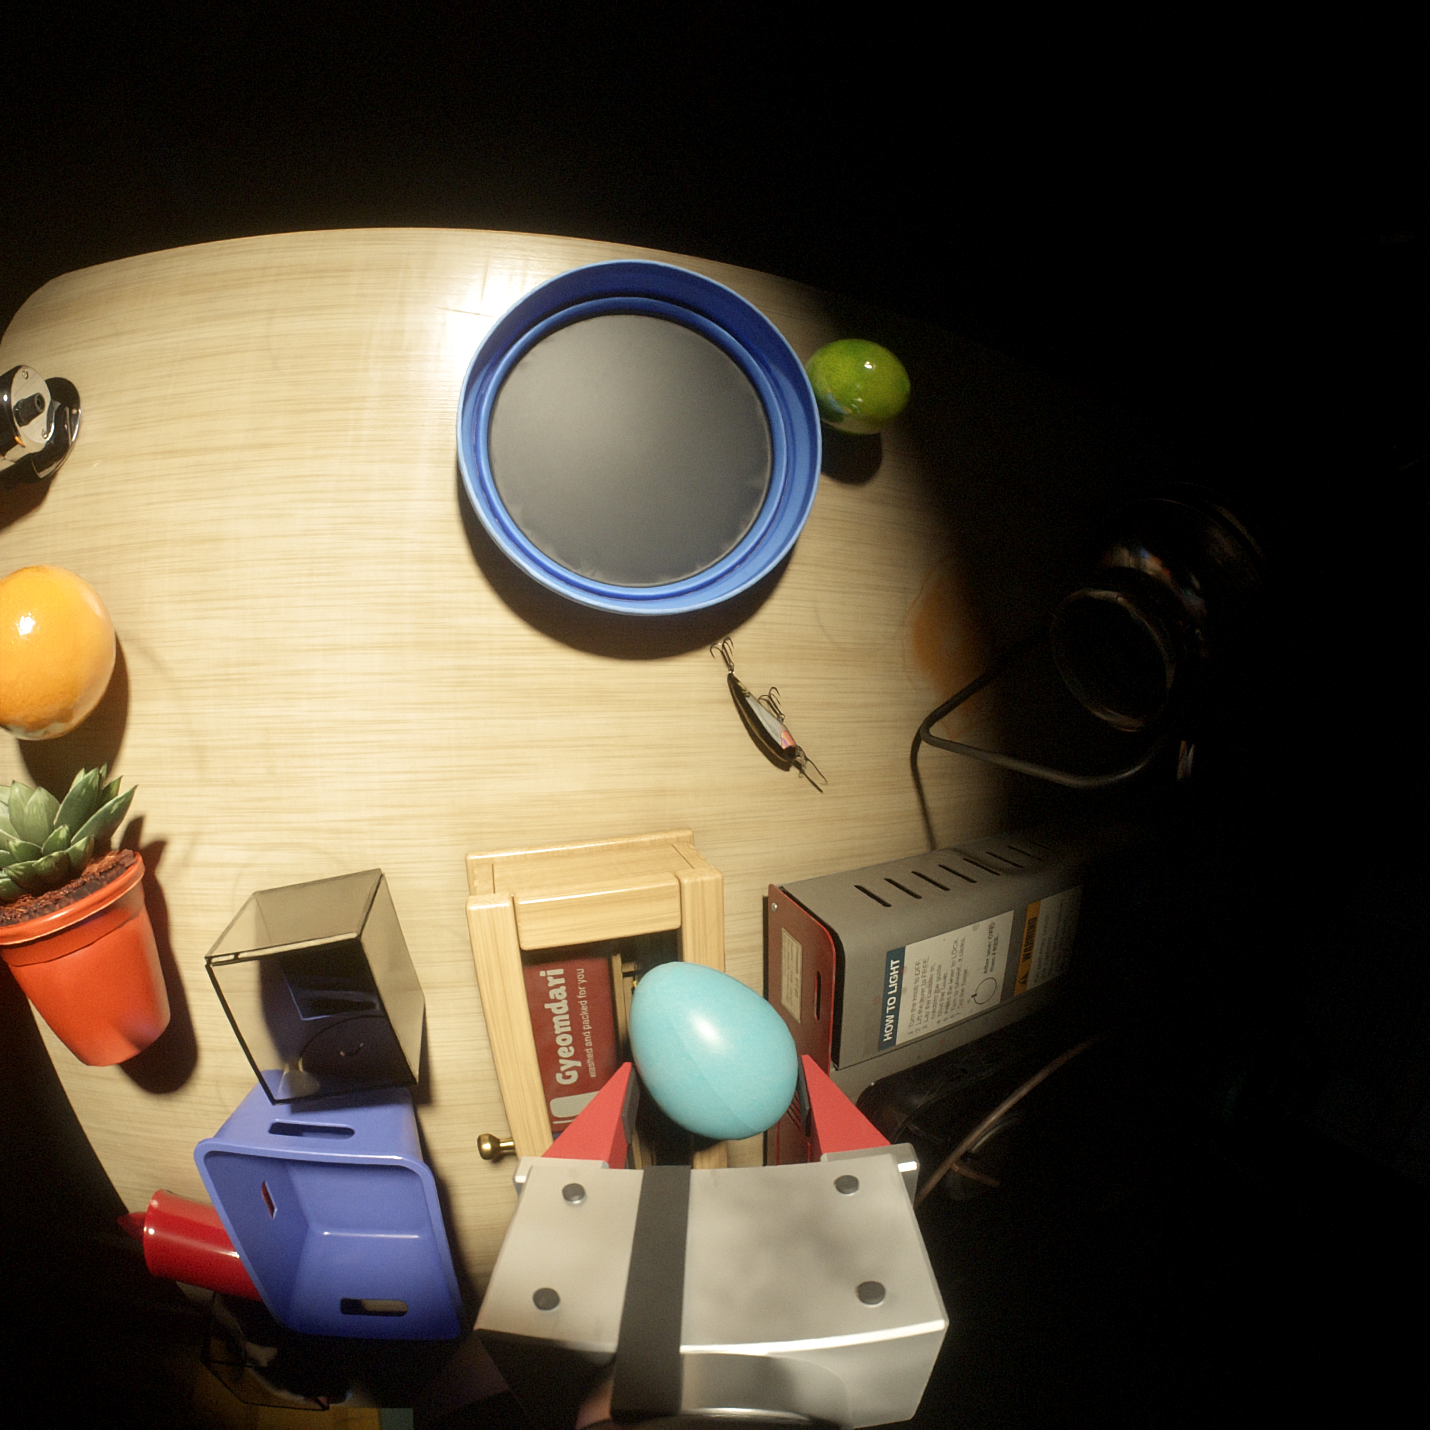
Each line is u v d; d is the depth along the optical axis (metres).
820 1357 0.089
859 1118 0.184
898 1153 0.160
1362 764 0.748
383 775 0.287
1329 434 1.156
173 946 0.252
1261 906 0.685
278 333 0.230
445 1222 0.329
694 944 0.286
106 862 0.191
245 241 0.209
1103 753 0.470
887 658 0.378
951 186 1.159
